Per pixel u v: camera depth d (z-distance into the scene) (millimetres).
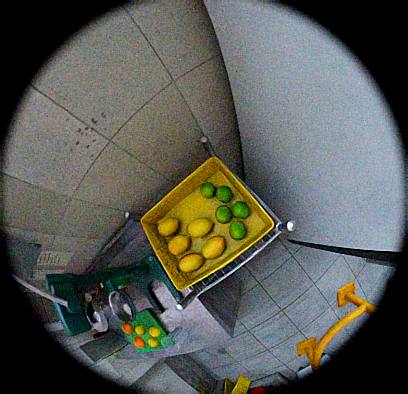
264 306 973
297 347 651
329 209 291
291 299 907
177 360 831
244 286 1095
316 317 734
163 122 320
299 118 202
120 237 510
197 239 443
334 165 194
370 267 626
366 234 173
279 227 344
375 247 147
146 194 488
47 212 231
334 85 92
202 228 395
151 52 165
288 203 551
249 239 391
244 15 87
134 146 318
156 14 99
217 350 929
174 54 192
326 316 689
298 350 625
